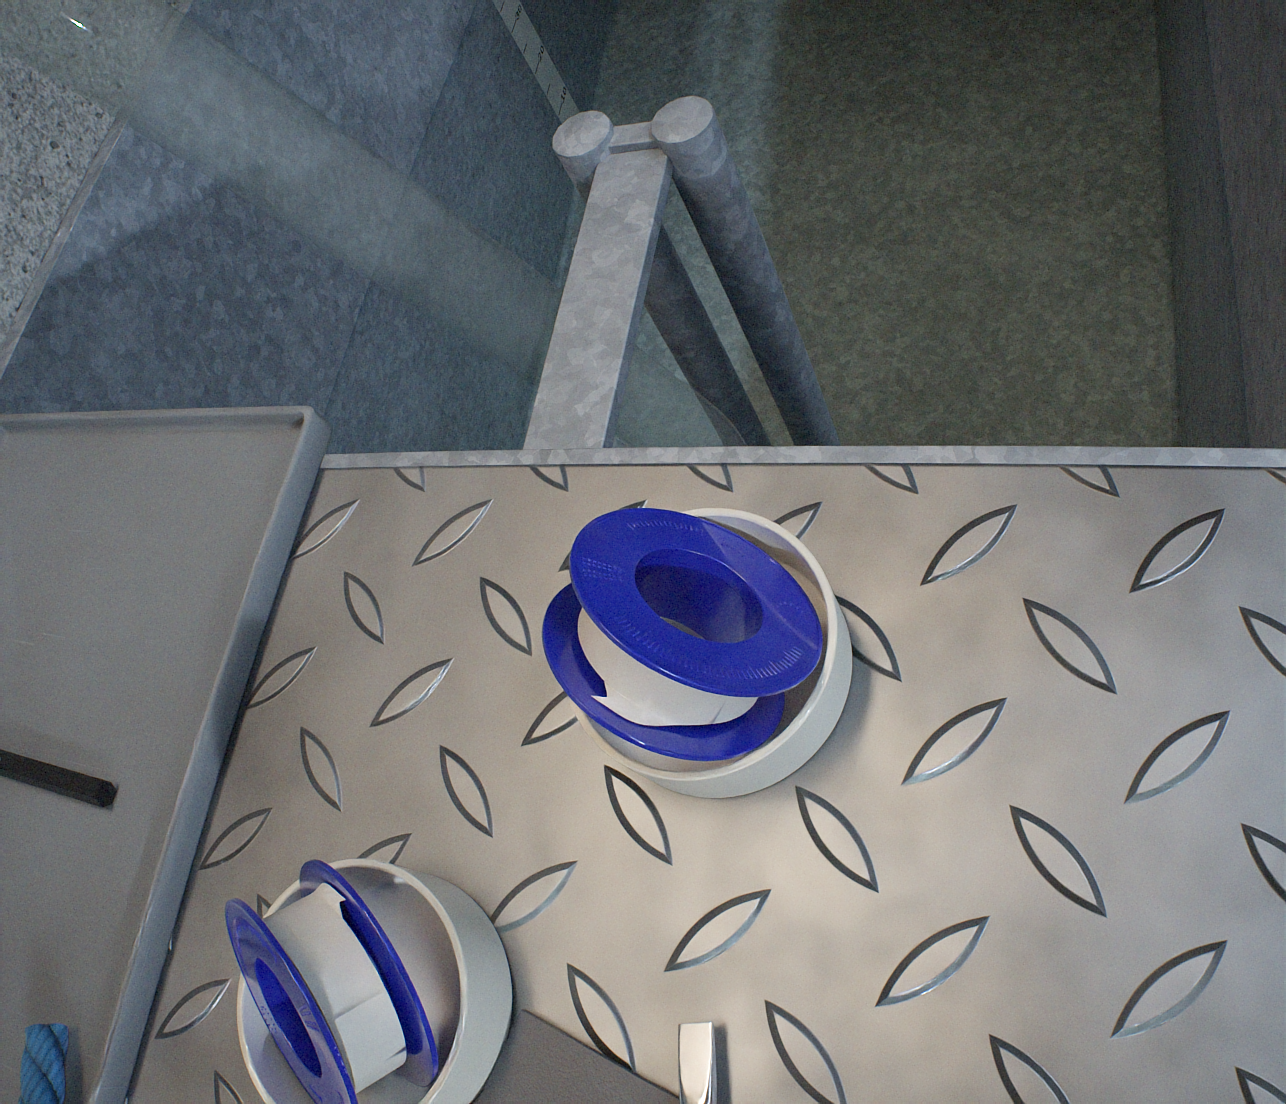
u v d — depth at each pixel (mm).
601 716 179
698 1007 191
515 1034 197
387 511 265
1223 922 166
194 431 299
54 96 499
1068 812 183
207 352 576
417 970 211
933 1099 171
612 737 209
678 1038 184
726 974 192
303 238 647
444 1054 202
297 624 261
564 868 211
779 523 226
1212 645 185
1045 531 205
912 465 221
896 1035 177
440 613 247
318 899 188
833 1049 180
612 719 180
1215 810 174
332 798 237
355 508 269
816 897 192
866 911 188
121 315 516
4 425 333
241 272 597
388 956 176
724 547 204
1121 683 188
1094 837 179
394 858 225
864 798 197
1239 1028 159
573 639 192
